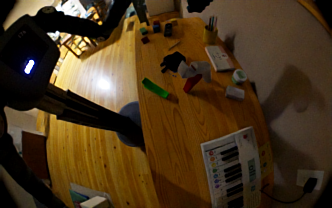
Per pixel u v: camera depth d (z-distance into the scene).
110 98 1.315
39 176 0.702
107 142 1.116
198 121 0.344
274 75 0.208
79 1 1.532
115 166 1.003
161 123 0.363
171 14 0.936
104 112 0.609
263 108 0.299
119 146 1.078
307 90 0.085
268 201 0.152
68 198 0.835
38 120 1.767
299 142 0.112
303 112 0.106
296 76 0.117
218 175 0.237
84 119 0.423
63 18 0.143
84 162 1.067
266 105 0.279
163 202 0.263
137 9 1.541
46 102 0.217
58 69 2.152
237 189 0.203
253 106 0.319
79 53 2.025
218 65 0.382
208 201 0.238
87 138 1.182
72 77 1.762
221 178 0.231
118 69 1.470
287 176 0.124
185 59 0.421
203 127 0.334
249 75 0.346
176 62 0.407
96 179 0.964
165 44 0.493
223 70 0.384
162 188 0.285
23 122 1.128
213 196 0.227
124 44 1.688
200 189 0.263
